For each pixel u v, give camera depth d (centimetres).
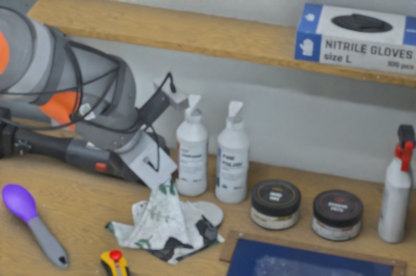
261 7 226.6
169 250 220.0
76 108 187.1
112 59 188.7
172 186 218.3
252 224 228.6
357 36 211.3
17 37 172.2
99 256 218.9
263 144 243.8
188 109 222.7
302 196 236.8
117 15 228.8
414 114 230.6
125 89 191.9
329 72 215.0
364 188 239.8
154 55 238.9
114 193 235.9
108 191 236.4
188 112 223.1
